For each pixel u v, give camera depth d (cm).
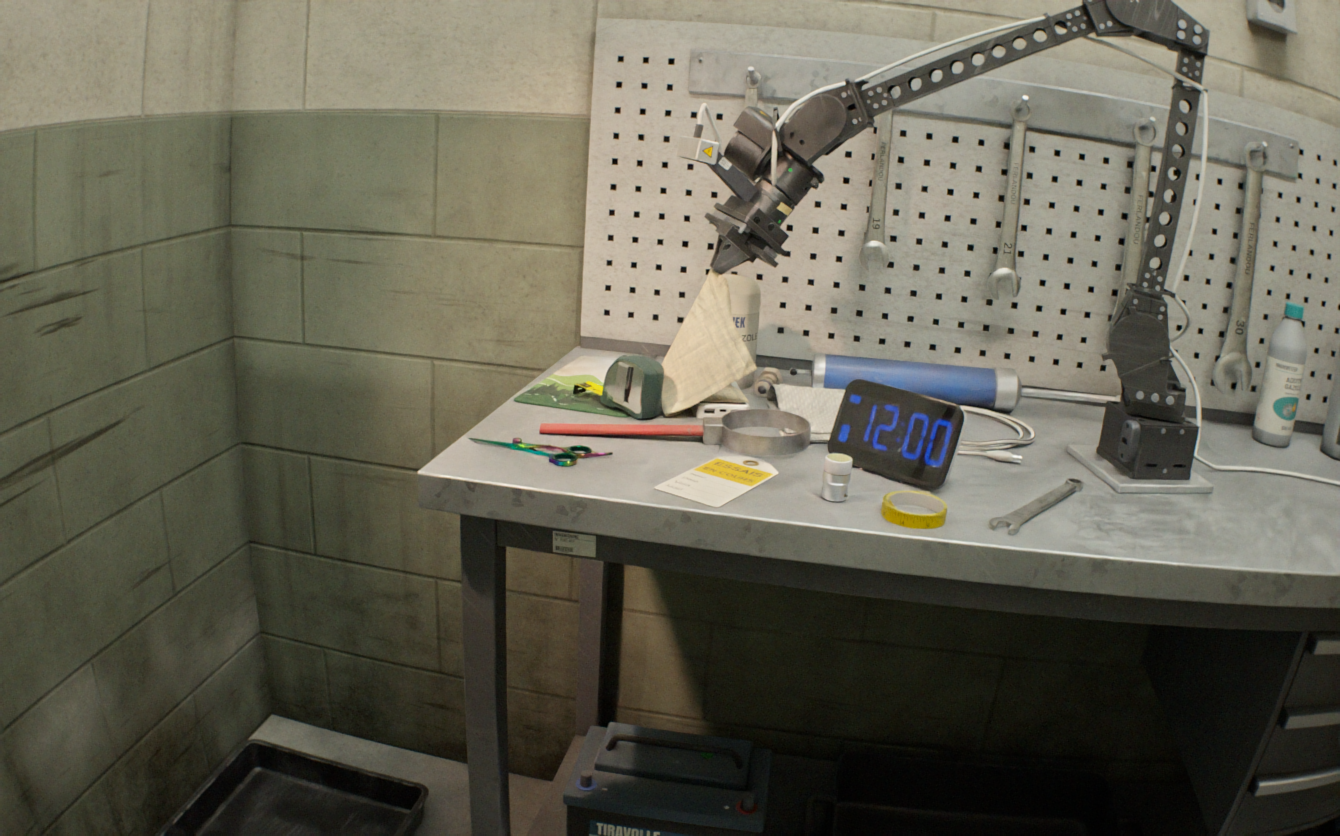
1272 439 123.7
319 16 146.5
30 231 109.5
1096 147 128.7
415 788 163.0
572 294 151.4
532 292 152.5
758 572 97.6
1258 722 94.6
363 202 153.7
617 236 145.4
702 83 136.4
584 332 150.4
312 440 167.4
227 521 168.4
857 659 159.2
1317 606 82.7
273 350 164.2
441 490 96.7
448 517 166.2
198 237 150.3
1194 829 139.3
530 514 95.6
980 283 137.3
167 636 150.7
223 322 161.2
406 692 178.6
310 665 181.7
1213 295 130.5
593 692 164.5
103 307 128.3
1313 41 117.2
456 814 165.7
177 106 138.2
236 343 165.3
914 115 132.7
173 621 152.5
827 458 95.7
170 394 147.9
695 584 160.9
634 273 146.5
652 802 126.1
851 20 132.7
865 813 149.4
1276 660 93.6
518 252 151.2
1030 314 137.0
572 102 143.3
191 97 141.4
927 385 130.1
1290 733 91.3
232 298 163.0
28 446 114.1
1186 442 103.6
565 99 143.4
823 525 90.5
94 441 129.3
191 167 145.1
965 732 159.4
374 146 150.8
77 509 126.0
